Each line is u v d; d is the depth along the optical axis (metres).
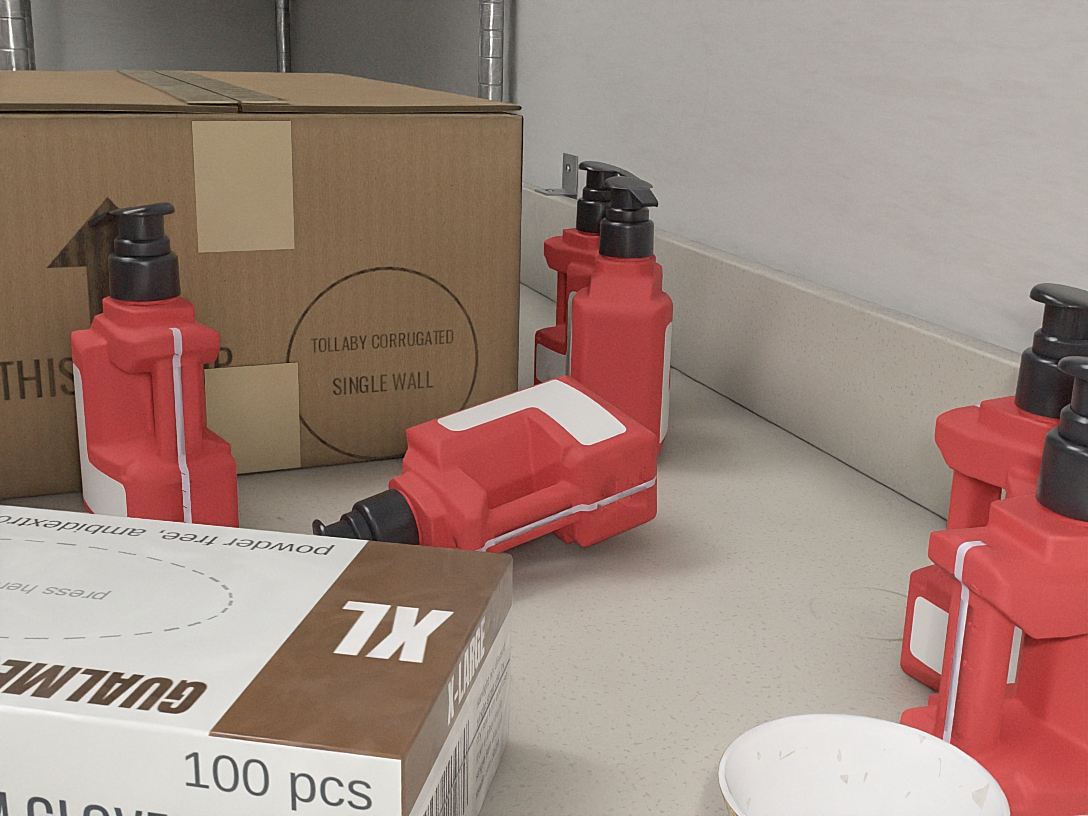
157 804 0.315
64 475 0.647
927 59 0.678
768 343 0.795
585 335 0.695
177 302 0.572
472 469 0.572
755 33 0.840
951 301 0.675
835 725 0.350
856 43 0.736
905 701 0.470
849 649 0.508
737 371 0.834
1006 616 0.332
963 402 0.626
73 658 0.341
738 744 0.336
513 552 0.593
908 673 0.486
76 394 0.594
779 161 0.824
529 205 1.176
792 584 0.567
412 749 0.306
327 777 0.304
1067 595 0.328
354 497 0.657
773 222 0.836
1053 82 0.595
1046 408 0.427
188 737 0.308
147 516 0.561
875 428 0.696
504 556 0.414
